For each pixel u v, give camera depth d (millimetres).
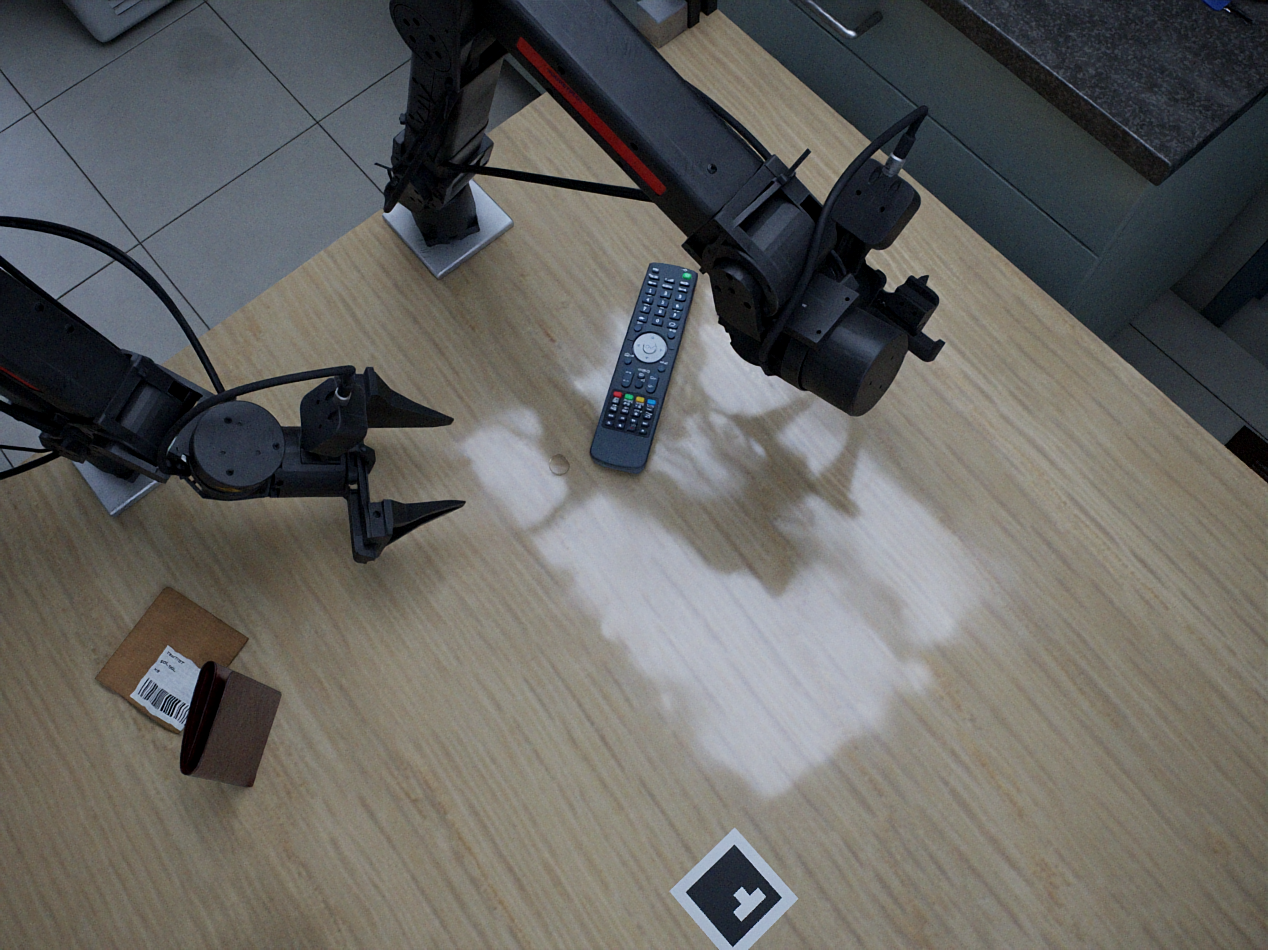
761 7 1214
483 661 899
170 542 949
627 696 884
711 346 990
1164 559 901
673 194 642
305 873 848
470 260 1034
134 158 2031
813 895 825
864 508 929
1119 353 1797
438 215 985
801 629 896
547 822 853
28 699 907
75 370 734
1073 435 943
